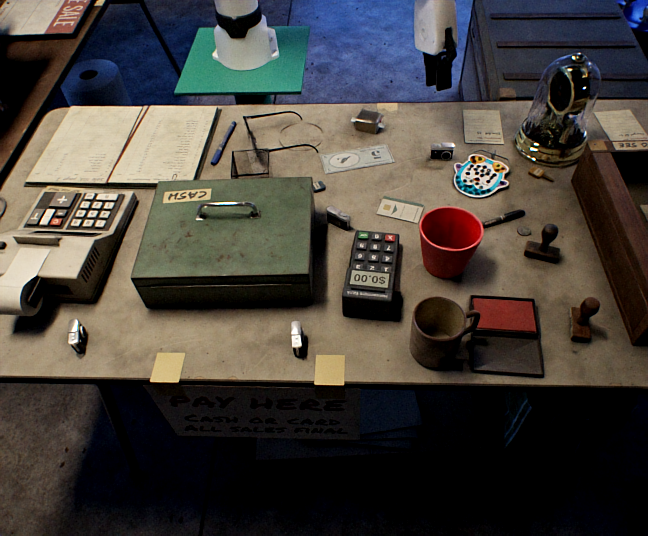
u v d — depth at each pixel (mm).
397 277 991
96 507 1484
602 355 875
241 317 952
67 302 990
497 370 864
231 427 1022
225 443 1579
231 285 910
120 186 1174
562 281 969
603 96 1676
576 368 863
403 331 920
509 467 1500
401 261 1014
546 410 1595
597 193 1003
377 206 1106
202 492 1496
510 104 1296
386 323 931
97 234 1017
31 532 1452
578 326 889
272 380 874
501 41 1884
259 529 1431
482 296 939
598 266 986
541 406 1604
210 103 2630
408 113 1292
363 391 1566
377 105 1317
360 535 1410
